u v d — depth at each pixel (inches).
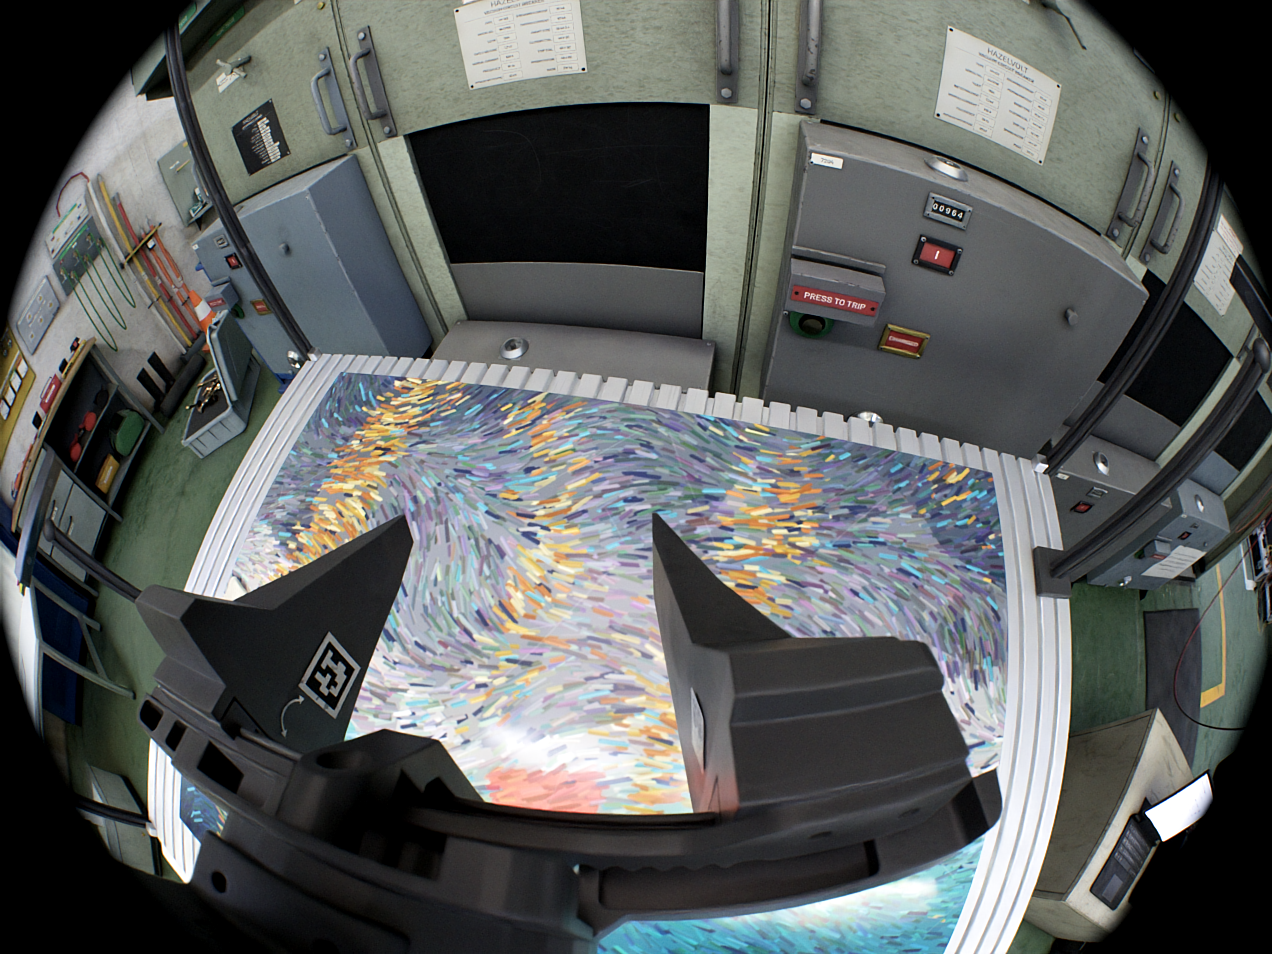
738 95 16.24
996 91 10.52
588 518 18.08
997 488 17.60
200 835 8.85
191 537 51.00
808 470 18.67
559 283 29.64
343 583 3.74
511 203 24.65
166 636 1.98
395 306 30.58
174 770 10.72
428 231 26.78
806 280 17.82
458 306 32.86
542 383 22.07
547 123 19.60
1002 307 16.52
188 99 6.99
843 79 13.85
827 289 17.88
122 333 54.36
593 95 17.56
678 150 20.02
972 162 14.67
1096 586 39.27
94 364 45.53
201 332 84.37
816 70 12.87
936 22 8.93
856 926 8.85
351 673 3.72
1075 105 8.04
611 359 30.23
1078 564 13.07
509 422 20.85
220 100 13.60
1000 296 16.10
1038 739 11.37
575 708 14.30
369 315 28.02
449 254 28.89
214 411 57.78
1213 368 12.35
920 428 25.42
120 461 56.57
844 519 17.40
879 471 18.45
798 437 19.57
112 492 51.68
